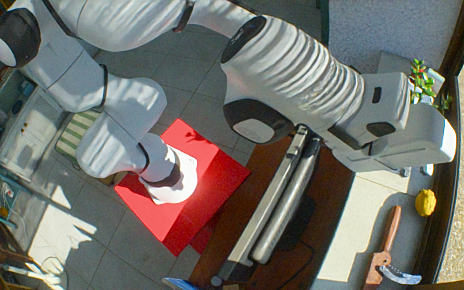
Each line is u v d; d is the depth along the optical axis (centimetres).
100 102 49.8
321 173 102.1
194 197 84.6
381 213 62.0
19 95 205.6
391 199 62.8
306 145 73.4
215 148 90.7
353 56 96.6
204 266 95.9
